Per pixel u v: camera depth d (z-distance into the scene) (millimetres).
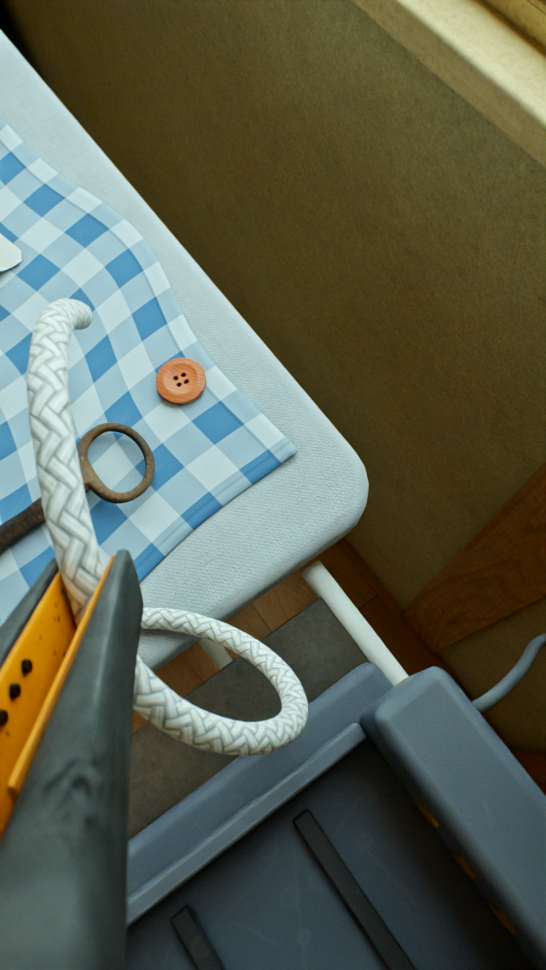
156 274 350
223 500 305
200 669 1061
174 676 1059
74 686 102
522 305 399
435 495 683
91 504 308
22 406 326
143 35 633
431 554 801
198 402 323
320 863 257
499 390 472
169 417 321
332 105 443
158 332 338
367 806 268
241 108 553
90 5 702
